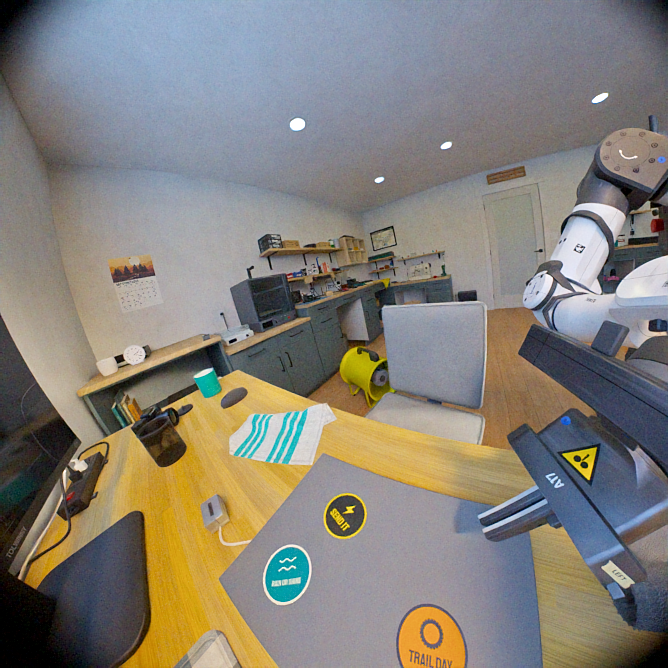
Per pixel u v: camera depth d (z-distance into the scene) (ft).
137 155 2.765
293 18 1.447
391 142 5.151
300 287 7.933
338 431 1.203
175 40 1.224
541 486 0.276
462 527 0.464
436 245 10.444
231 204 5.386
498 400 3.604
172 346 3.561
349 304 8.664
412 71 2.609
